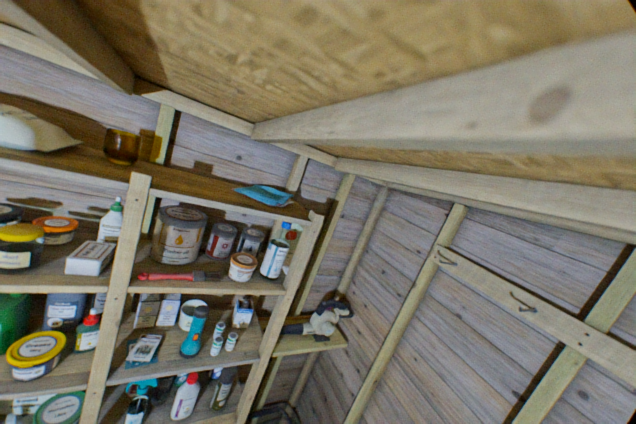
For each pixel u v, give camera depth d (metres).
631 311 0.580
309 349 1.139
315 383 1.502
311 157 1.019
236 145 0.912
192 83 0.569
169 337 0.873
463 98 0.206
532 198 0.462
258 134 0.787
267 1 0.202
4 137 0.475
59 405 0.763
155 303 0.862
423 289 0.998
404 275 1.123
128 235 0.574
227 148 0.902
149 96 0.714
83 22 0.356
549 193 0.443
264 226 1.087
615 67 0.134
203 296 1.077
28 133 0.499
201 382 1.090
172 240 0.737
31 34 0.603
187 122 0.817
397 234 1.201
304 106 0.470
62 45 0.333
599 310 0.594
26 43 0.583
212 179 0.863
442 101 0.223
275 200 0.829
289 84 0.377
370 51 0.225
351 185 1.165
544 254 0.727
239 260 0.809
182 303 1.045
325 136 0.400
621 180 0.344
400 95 0.271
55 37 0.302
